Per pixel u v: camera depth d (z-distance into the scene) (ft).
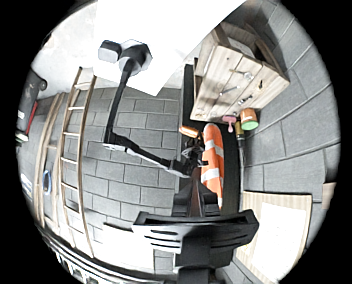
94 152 3.748
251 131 2.352
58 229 2.388
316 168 0.696
